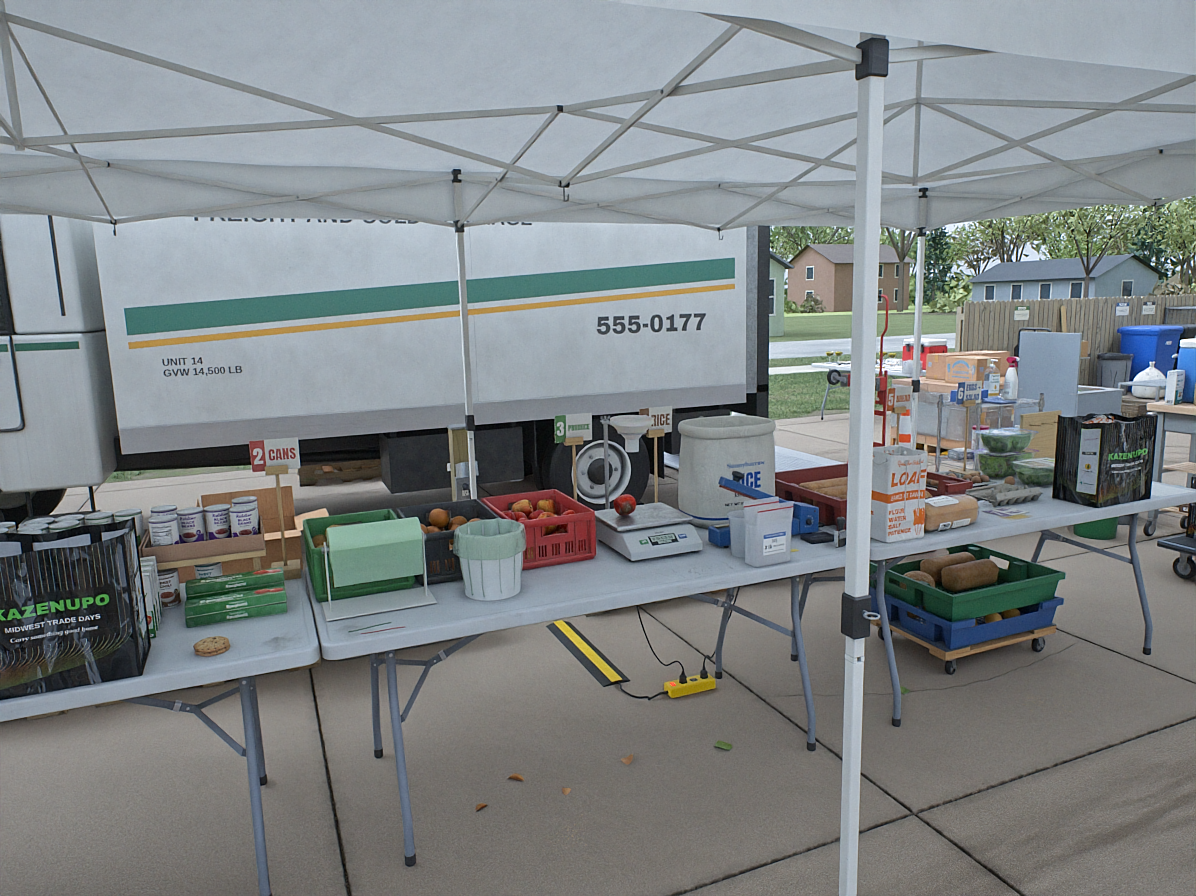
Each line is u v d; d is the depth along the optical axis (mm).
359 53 3128
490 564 2433
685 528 2895
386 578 2603
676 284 5909
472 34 3161
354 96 3349
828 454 8489
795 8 1277
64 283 4635
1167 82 3398
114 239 4511
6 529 2376
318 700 3430
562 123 3799
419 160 3909
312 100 3326
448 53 3225
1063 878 2278
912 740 3003
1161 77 3383
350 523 6251
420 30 3088
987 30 1442
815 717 2933
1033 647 3693
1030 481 3718
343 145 3682
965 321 11826
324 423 5086
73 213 3454
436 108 3524
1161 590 4427
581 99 3648
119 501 7194
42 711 1919
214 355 4793
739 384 6238
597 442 5897
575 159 4135
